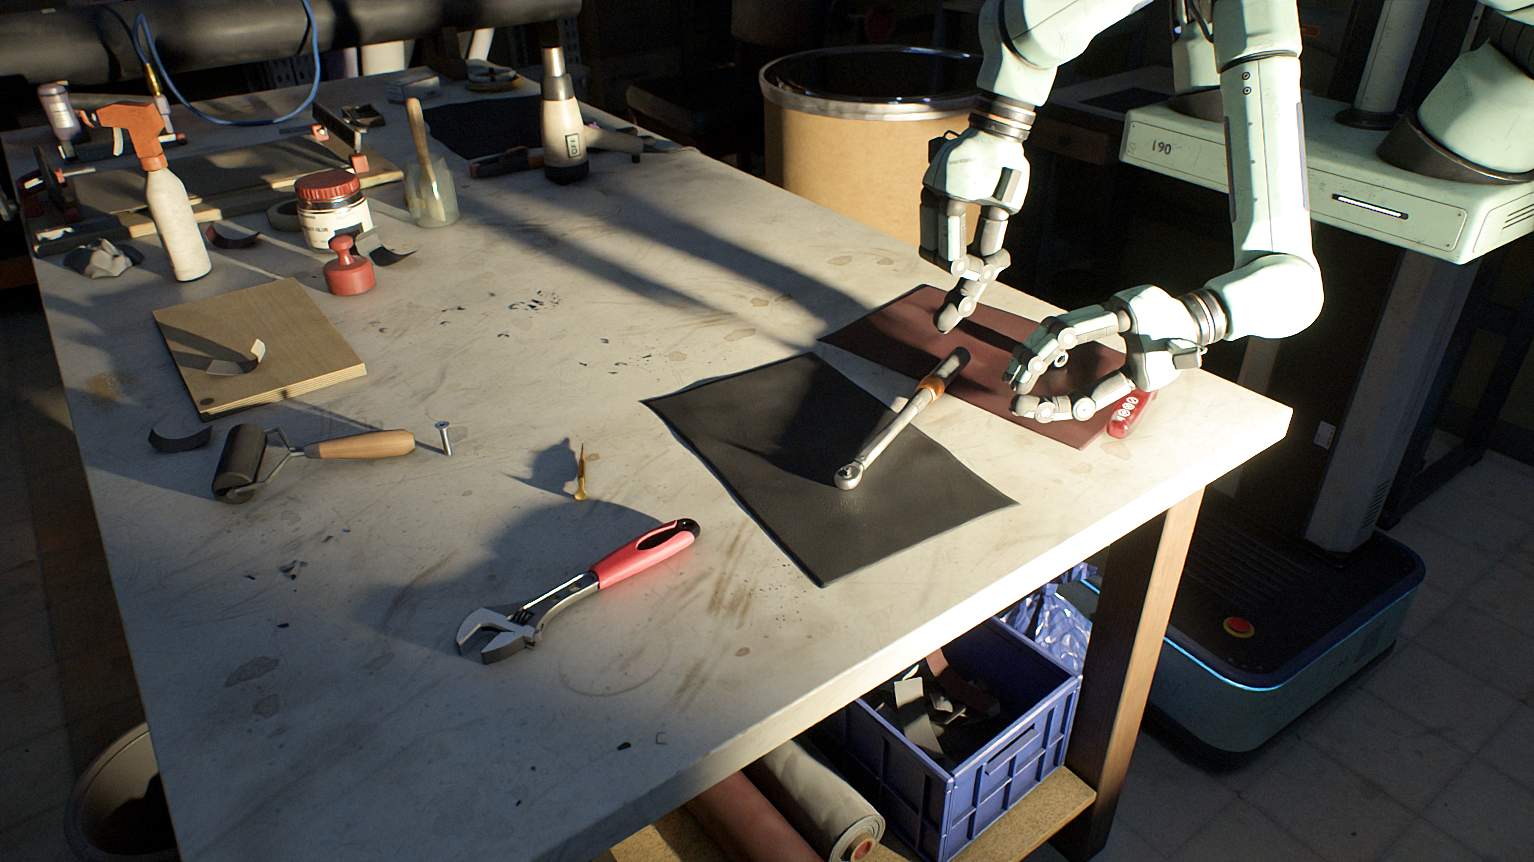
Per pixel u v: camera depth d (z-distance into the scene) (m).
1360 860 1.563
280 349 1.267
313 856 0.670
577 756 0.736
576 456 1.073
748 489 1.014
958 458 1.055
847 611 0.861
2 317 3.354
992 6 0.901
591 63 4.129
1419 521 2.276
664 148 2.015
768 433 1.102
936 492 1.003
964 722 1.464
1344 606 1.674
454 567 0.921
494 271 1.502
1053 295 2.778
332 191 1.524
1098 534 0.966
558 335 1.317
